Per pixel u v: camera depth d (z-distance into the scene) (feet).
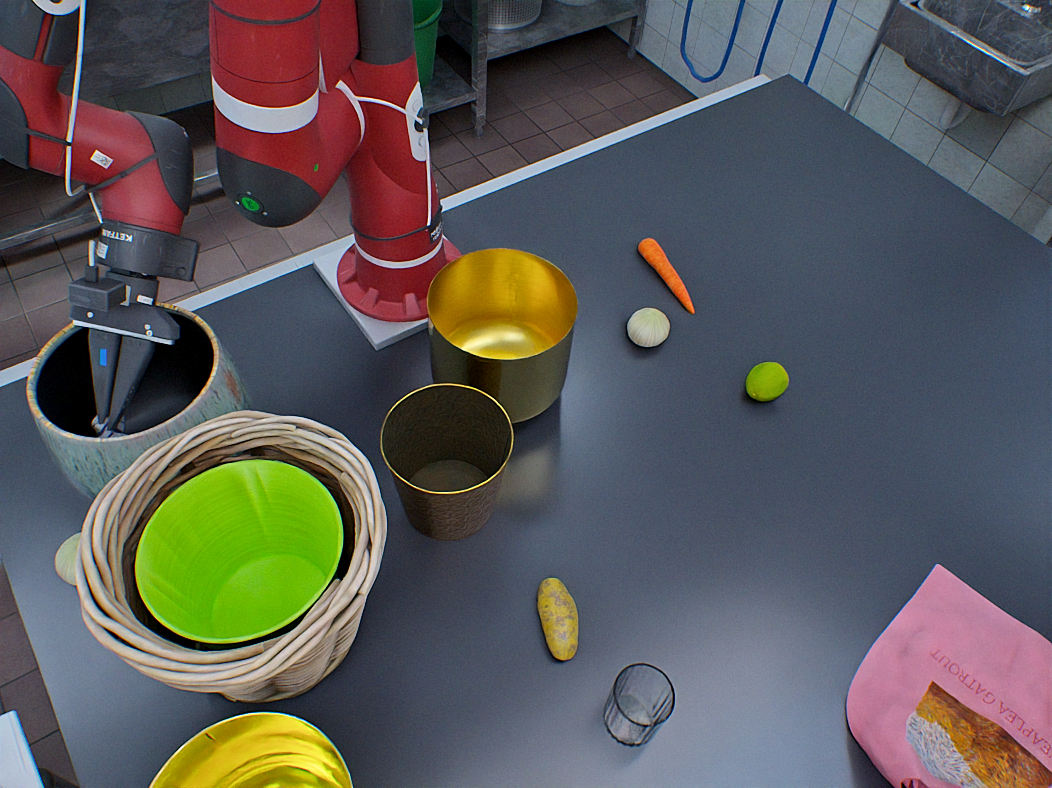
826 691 3.120
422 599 3.246
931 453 3.842
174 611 2.729
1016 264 4.707
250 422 2.870
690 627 3.243
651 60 11.020
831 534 3.542
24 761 1.897
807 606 3.329
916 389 4.080
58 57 2.550
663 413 3.890
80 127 2.741
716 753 2.957
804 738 3.008
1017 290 4.572
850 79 8.526
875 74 8.256
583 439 3.769
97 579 2.461
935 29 6.450
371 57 3.140
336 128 3.143
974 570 3.477
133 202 2.909
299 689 2.889
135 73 6.899
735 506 3.599
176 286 8.017
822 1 8.422
